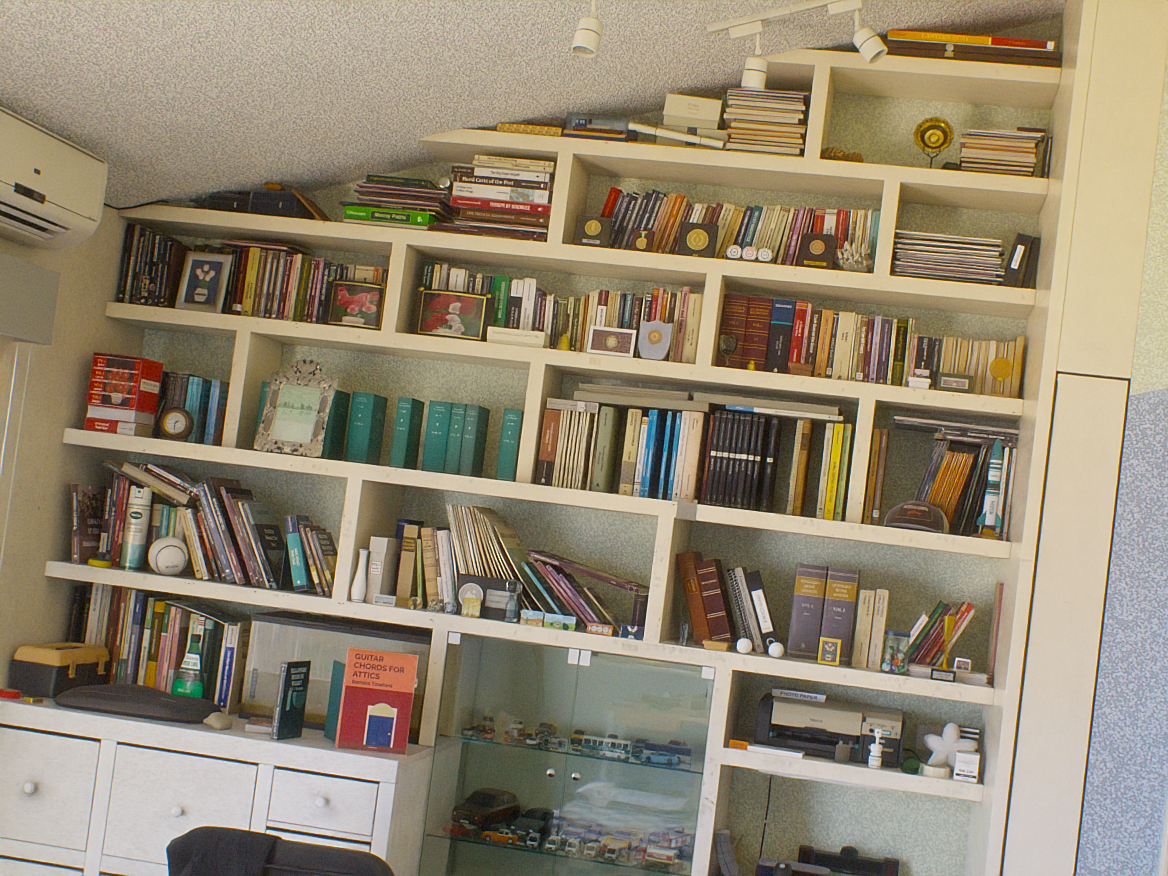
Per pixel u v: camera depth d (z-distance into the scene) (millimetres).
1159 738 4298
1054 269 4413
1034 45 5027
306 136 5066
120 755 4785
